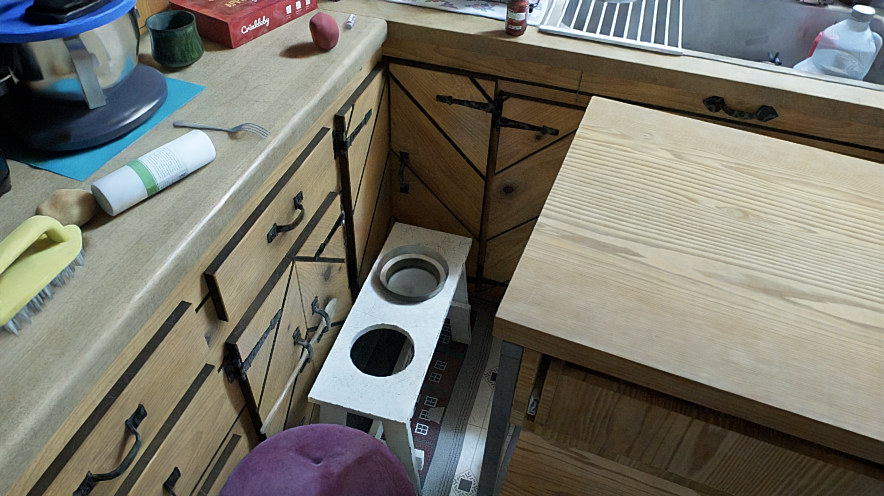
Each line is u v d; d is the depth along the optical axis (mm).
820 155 887
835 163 874
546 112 1370
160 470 875
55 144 917
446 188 1598
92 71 852
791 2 1520
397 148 1558
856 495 607
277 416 1249
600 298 667
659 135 906
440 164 1552
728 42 1622
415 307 1411
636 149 877
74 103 939
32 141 918
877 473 586
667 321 647
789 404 578
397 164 1593
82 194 836
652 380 616
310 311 1295
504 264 1718
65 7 827
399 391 1248
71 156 934
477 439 1616
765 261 719
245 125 990
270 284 1107
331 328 1448
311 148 1142
